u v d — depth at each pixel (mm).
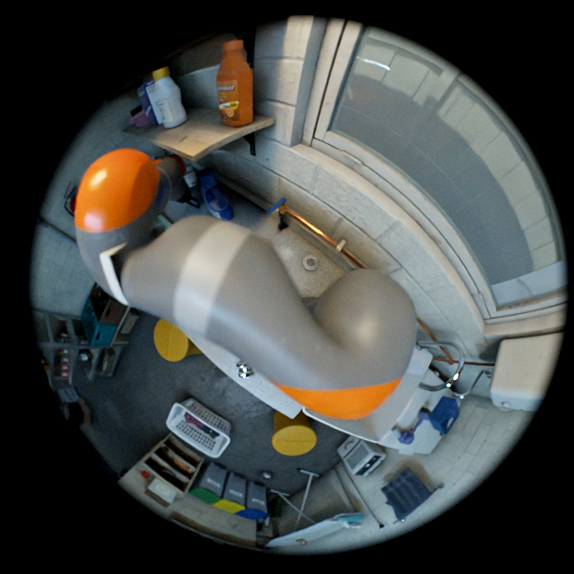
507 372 137
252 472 961
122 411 801
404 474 447
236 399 1211
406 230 327
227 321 118
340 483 797
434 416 541
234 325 119
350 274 224
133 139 379
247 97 162
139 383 1019
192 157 199
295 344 130
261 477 925
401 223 323
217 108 265
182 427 904
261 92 191
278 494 863
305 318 142
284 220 645
